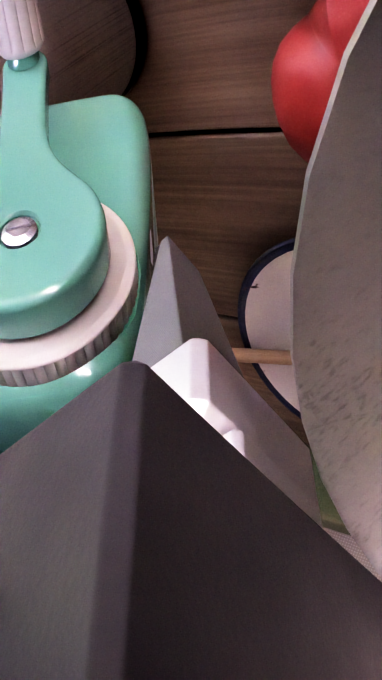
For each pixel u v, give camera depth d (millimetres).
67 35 221
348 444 60
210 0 235
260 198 293
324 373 54
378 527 66
